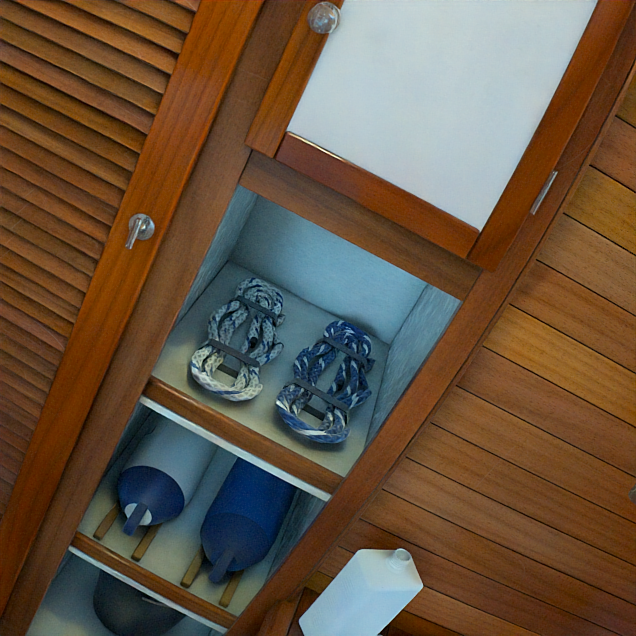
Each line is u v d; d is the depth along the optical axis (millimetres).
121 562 1189
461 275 850
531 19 731
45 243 1007
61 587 1523
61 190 977
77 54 924
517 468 944
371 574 940
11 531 1195
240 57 860
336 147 844
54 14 908
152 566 1236
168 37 873
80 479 1132
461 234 817
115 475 1397
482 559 1000
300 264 1456
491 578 1004
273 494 1303
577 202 828
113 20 884
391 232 865
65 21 905
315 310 1452
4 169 1004
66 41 914
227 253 1429
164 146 907
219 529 1229
